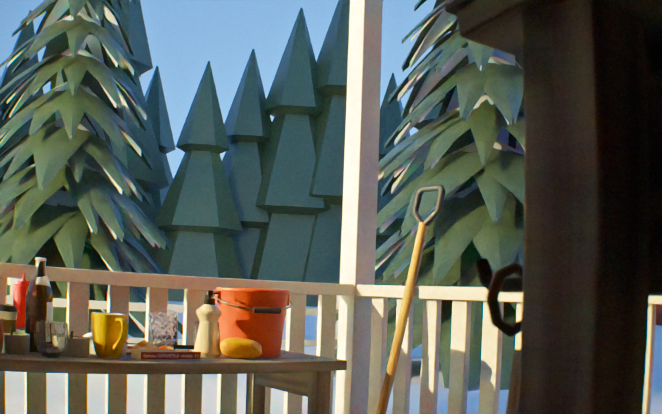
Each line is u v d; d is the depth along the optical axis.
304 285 2.567
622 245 0.324
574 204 0.327
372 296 2.618
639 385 0.328
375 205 2.766
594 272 0.315
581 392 0.312
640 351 0.330
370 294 2.623
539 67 0.350
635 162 0.336
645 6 0.357
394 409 2.499
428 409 2.372
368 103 2.781
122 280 2.183
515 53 0.404
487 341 2.211
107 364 1.680
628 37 0.342
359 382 2.666
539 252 0.340
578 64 0.332
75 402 2.083
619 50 0.335
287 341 2.552
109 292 2.186
